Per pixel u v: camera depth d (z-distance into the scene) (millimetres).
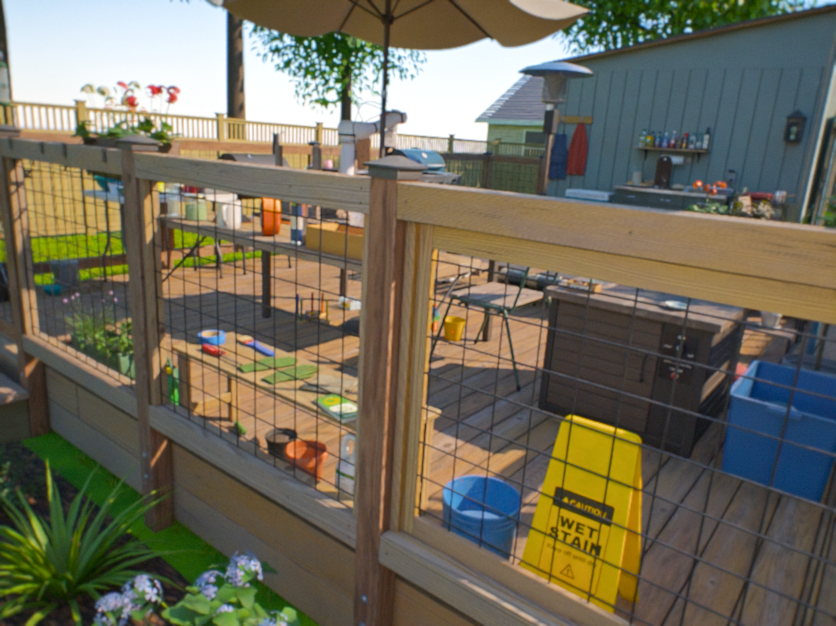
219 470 2398
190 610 1528
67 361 2899
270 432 2461
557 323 2962
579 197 8071
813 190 7553
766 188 7288
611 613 1428
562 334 2950
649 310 2648
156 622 2137
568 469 1617
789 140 6922
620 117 8193
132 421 2795
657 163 7503
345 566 2023
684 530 2171
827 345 4591
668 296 2933
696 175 7734
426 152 7468
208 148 5736
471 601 1581
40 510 2702
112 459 2996
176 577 2380
